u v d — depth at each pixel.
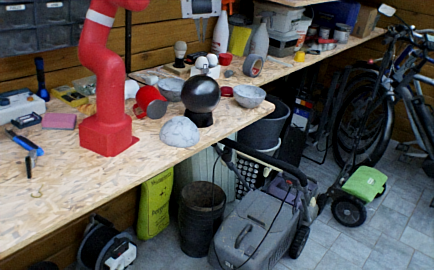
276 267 2.043
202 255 2.023
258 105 1.528
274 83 2.935
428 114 2.461
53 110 1.284
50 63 1.367
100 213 1.913
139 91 1.324
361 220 2.305
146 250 2.037
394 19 3.248
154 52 1.764
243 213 1.887
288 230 1.853
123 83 1.051
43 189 0.925
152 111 1.361
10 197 0.886
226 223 1.827
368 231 2.390
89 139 1.079
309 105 2.412
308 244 2.225
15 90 1.256
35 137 1.124
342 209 2.381
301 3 1.730
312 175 2.878
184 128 1.169
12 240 0.776
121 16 1.534
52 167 1.006
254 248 1.713
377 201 2.684
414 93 3.341
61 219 0.844
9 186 0.920
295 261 2.096
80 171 1.006
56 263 1.804
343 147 3.263
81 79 1.501
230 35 2.201
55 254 1.781
